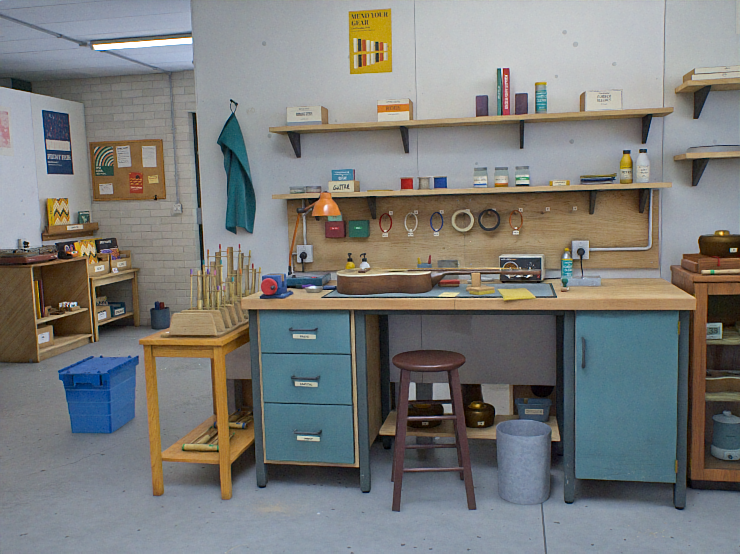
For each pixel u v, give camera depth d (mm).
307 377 3084
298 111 3463
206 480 3365
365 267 3559
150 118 7320
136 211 7469
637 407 2872
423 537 2747
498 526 2818
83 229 7276
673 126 3316
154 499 3170
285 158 3682
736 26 3217
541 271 3060
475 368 3622
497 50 3424
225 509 3046
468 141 3498
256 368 3191
